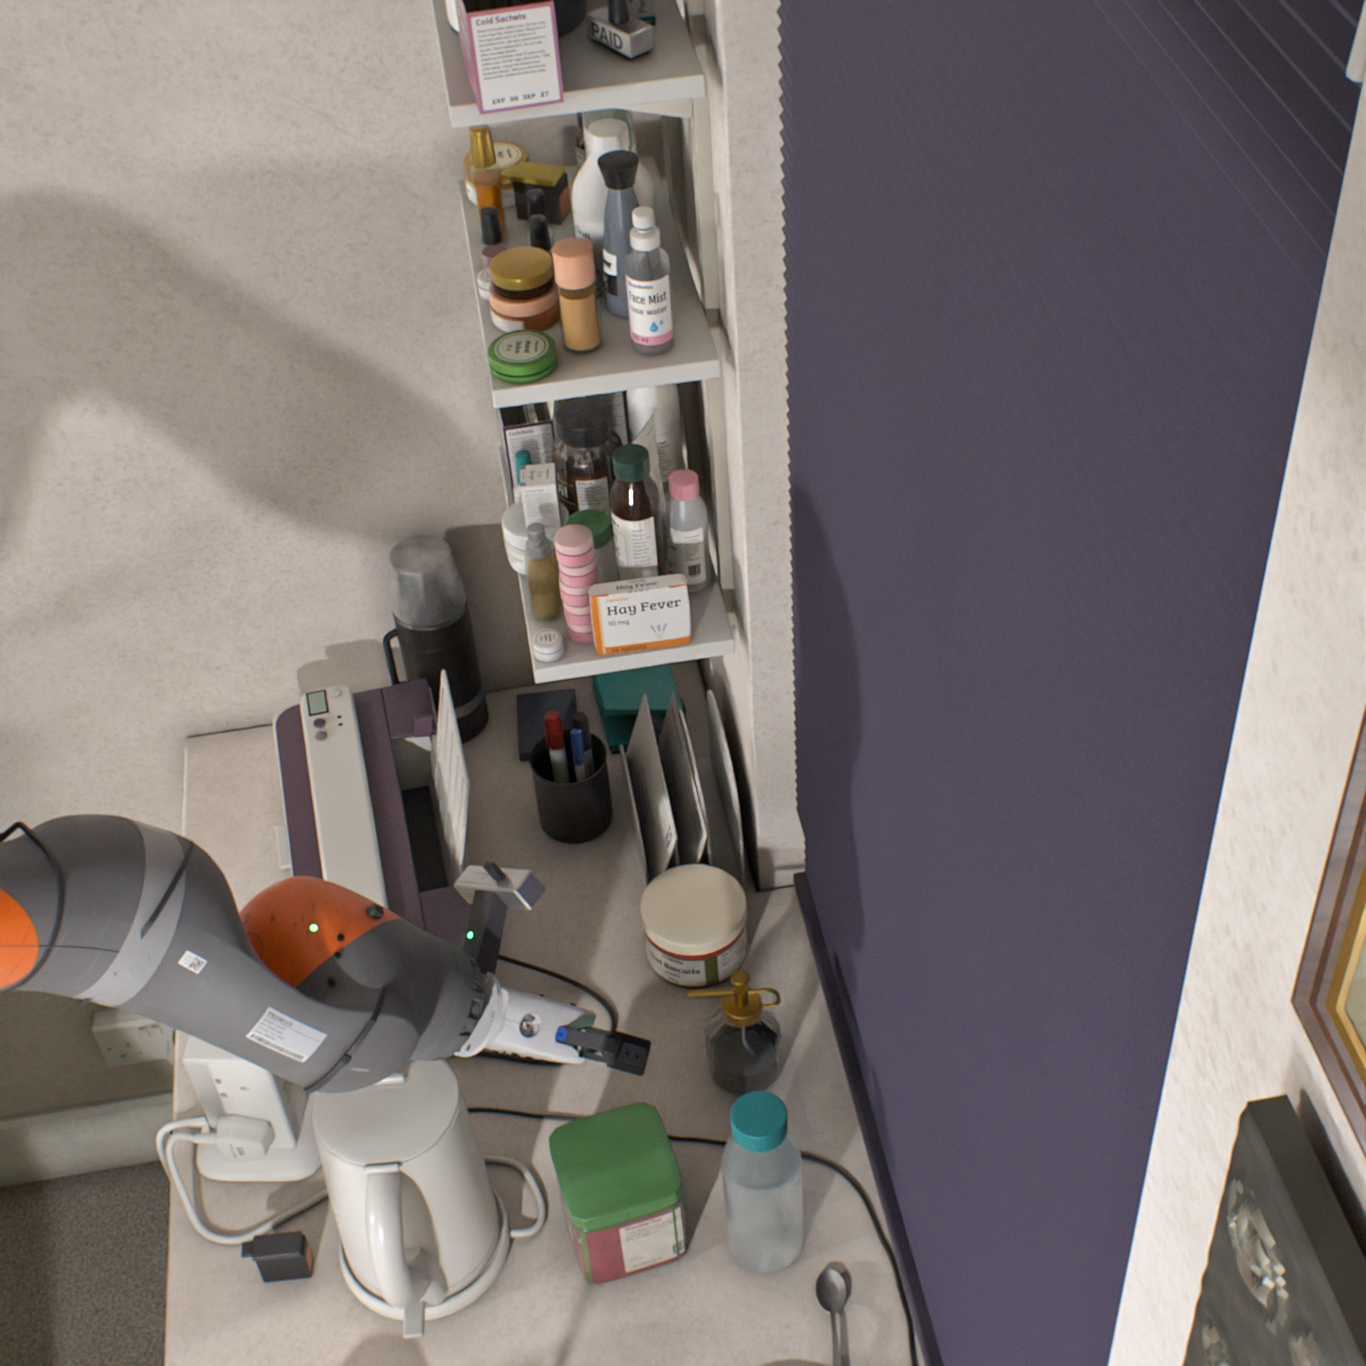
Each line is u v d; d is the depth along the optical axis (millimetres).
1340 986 507
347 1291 1764
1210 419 679
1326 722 528
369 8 1749
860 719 1496
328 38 1761
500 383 1604
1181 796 769
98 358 1944
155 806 2378
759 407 1656
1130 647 798
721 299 1648
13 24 1705
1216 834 629
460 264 1941
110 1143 2792
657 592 1779
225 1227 1818
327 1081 1476
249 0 1726
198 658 2230
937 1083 1397
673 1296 1744
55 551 2095
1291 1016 588
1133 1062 890
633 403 1878
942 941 1302
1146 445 742
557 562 1904
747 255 1553
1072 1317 1089
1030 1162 1144
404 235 1909
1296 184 582
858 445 1329
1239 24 603
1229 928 630
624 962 2023
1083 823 909
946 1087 1363
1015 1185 1194
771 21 1422
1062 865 960
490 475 2124
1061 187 802
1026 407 899
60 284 1882
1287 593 541
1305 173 568
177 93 1773
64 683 2222
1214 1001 656
